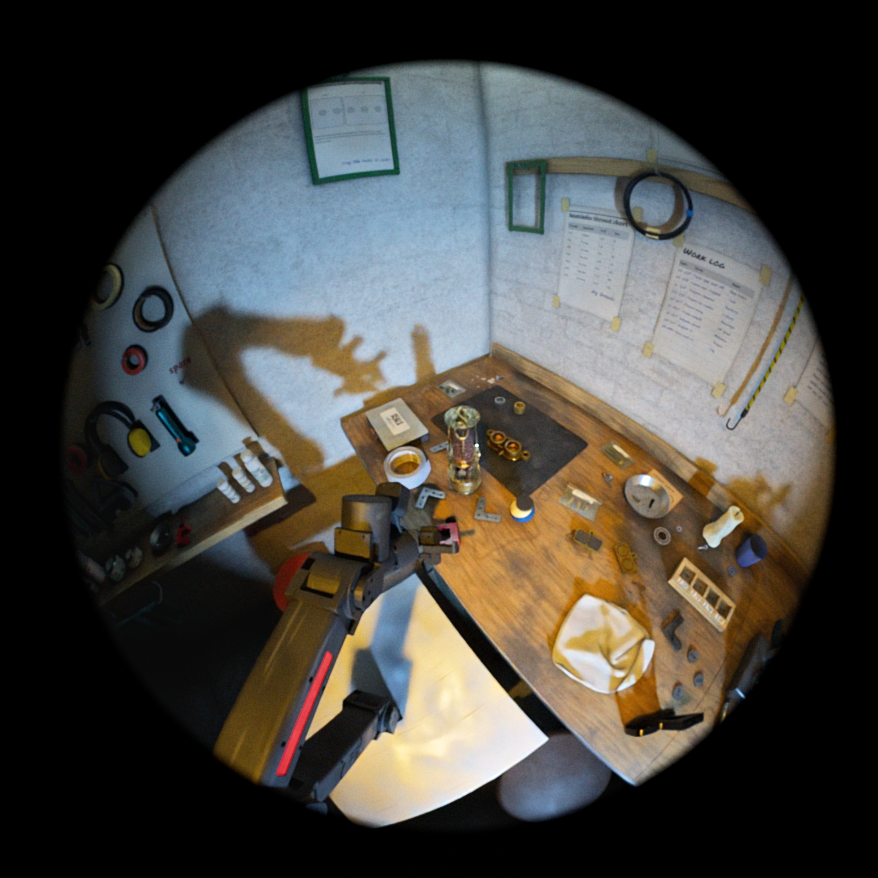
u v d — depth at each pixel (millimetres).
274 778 83
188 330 476
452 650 467
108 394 386
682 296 452
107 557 478
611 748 262
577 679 364
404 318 857
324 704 385
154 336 421
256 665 154
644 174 330
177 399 539
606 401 796
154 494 598
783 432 353
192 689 826
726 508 535
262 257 508
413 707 390
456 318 975
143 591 697
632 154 328
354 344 811
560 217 587
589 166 420
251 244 471
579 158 422
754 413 411
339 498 1159
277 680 147
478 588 518
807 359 246
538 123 422
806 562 311
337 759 170
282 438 838
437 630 497
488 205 742
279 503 724
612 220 482
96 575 417
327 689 408
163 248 330
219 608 1048
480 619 474
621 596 466
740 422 451
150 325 400
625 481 661
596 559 530
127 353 371
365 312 768
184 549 598
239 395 672
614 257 539
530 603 486
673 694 299
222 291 494
